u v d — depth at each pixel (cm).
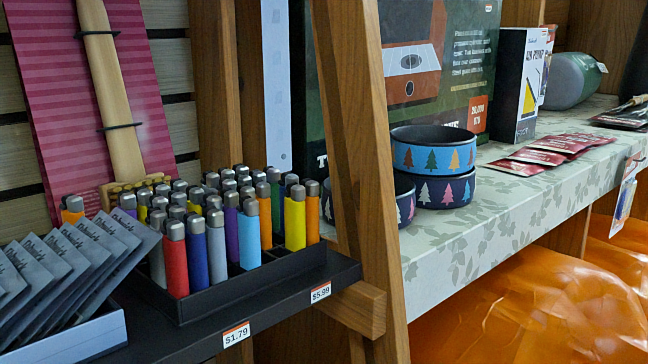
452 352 73.6
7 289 33.1
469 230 60.4
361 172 46.6
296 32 63.2
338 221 50.3
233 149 62.0
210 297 39.9
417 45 78.1
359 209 47.8
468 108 92.6
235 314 40.5
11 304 33.0
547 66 105.4
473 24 87.6
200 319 39.7
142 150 52.8
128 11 52.4
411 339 78.2
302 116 65.8
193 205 44.6
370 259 48.2
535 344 70.1
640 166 107.3
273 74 58.7
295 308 43.7
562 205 80.0
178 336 37.8
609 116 117.7
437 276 57.2
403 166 66.2
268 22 56.6
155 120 53.8
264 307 41.4
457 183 65.4
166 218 39.4
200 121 65.1
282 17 57.8
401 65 76.5
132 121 50.6
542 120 121.2
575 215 105.1
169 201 44.2
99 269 36.6
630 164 96.5
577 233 105.6
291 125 67.8
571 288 73.9
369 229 47.4
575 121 120.1
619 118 115.7
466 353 72.5
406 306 54.0
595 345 70.9
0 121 51.4
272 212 51.0
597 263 113.1
